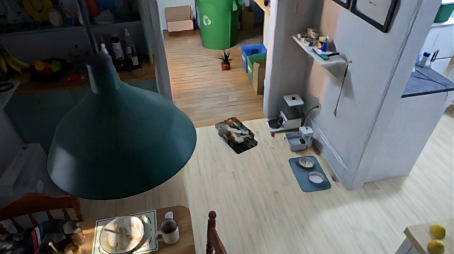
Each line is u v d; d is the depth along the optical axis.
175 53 4.712
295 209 2.413
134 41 2.544
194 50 4.773
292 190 2.562
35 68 2.360
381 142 2.217
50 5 2.232
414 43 1.710
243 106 3.543
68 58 2.533
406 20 1.646
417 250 1.219
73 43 2.463
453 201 2.419
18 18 2.242
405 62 1.784
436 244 1.161
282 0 2.534
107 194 0.584
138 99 0.633
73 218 2.419
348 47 2.252
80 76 2.337
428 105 2.130
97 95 0.595
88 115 0.597
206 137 3.134
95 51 0.563
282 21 2.652
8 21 2.246
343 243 2.175
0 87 2.036
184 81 4.036
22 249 1.351
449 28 2.309
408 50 1.733
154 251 1.378
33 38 2.383
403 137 2.306
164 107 0.672
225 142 3.064
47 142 2.565
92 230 1.472
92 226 1.490
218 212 2.417
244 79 4.024
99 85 0.584
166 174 0.619
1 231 1.545
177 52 4.737
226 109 3.508
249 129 3.050
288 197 2.507
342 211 2.384
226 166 2.805
